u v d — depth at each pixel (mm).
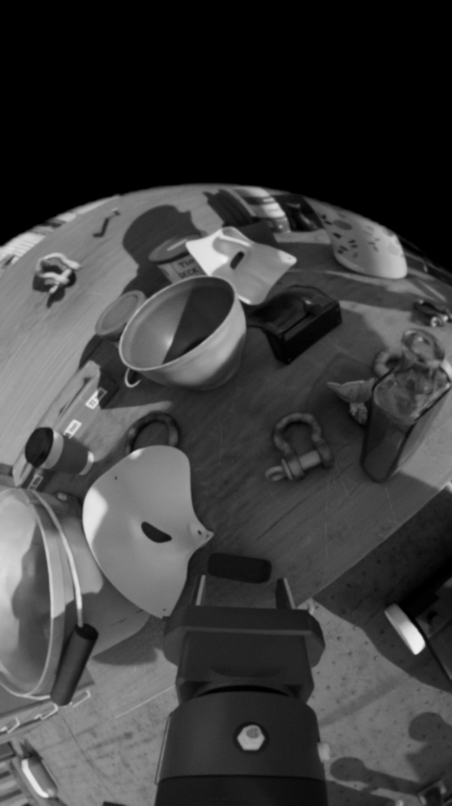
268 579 285
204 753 102
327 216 129
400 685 896
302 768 95
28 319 330
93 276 325
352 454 268
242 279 290
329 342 276
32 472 456
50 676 206
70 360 465
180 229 290
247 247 246
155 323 308
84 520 243
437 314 185
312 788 89
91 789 1653
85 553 249
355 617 1001
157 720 1383
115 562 272
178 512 330
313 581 282
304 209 238
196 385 305
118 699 394
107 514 267
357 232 138
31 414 513
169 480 322
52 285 296
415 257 170
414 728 841
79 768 1705
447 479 221
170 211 228
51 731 1854
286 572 295
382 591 960
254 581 264
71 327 402
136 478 295
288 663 159
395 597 936
